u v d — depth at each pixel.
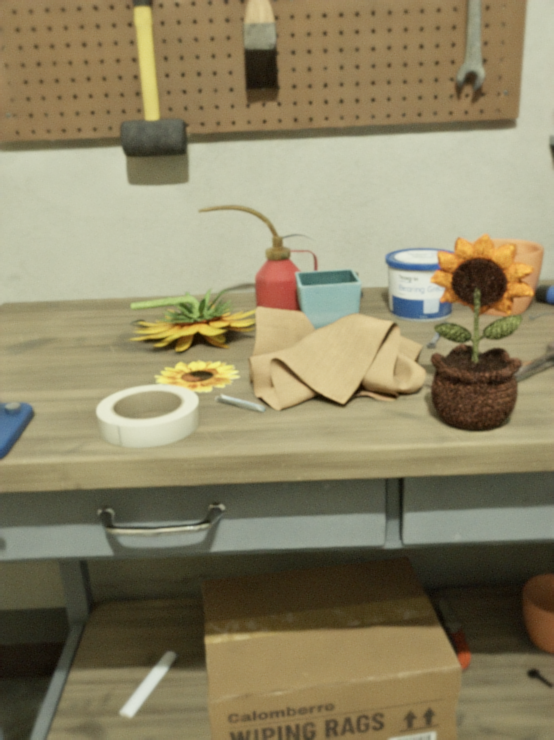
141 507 0.846
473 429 0.774
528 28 1.177
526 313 1.146
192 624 1.447
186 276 1.325
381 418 0.819
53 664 1.651
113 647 1.397
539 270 1.117
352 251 1.309
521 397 0.855
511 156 1.250
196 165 1.253
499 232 1.298
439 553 1.547
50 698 1.307
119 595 1.584
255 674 1.092
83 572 1.460
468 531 0.859
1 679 1.664
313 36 1.158
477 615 1.436
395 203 1.278
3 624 1.610
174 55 1.168
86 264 1.316
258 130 1.233
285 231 1.296
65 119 1.203
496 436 0.767
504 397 0.755
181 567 1.558
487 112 1.201
